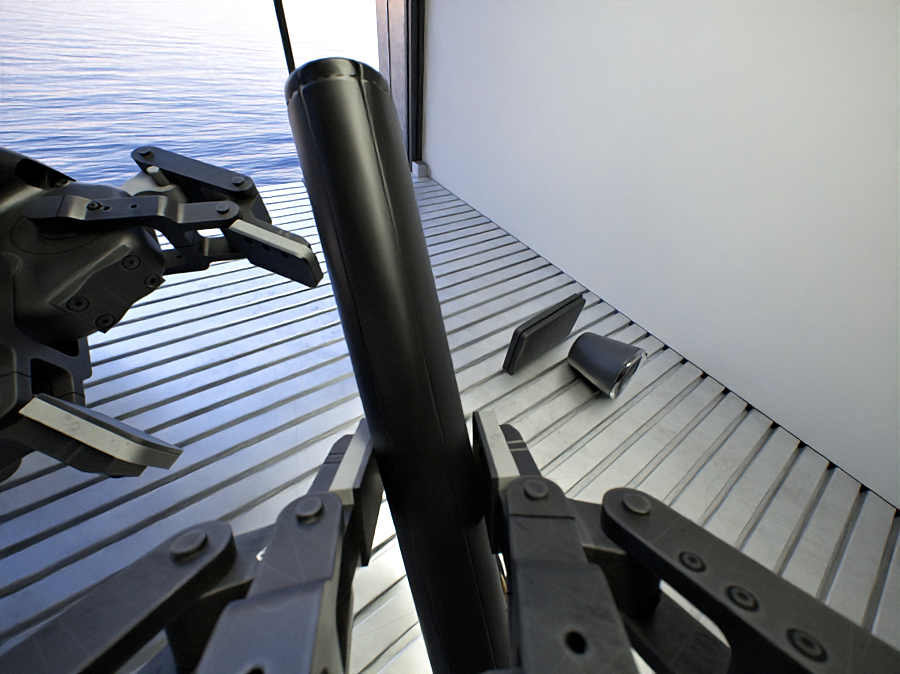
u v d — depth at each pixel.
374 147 0.071
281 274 0.154
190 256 0.149
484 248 0.783
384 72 1.311
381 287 0.073
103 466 0.094
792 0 0.355
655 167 0.520
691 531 0.057
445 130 0.913
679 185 0.502
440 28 0.791
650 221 0.556
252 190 0.152
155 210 0.130
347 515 0.068
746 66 0.400
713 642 0.057
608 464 0.443
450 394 0.083
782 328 0.462
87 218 0.124
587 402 0.512
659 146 0.506
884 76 0.326
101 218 0.124
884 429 0.415
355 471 0.077
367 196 0.071
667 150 0.499
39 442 0.095
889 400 0.402
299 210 0.812
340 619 0.062
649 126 0.507
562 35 0.565
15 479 0.344
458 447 0.083
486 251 0.787
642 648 0.058
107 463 0.095
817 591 0.354
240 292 0.583
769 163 0.414
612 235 0.620
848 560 0.379
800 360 0.459
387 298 0.073
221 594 0.054
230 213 0.141
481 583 0.086
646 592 0.060
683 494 0.413
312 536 0.057
